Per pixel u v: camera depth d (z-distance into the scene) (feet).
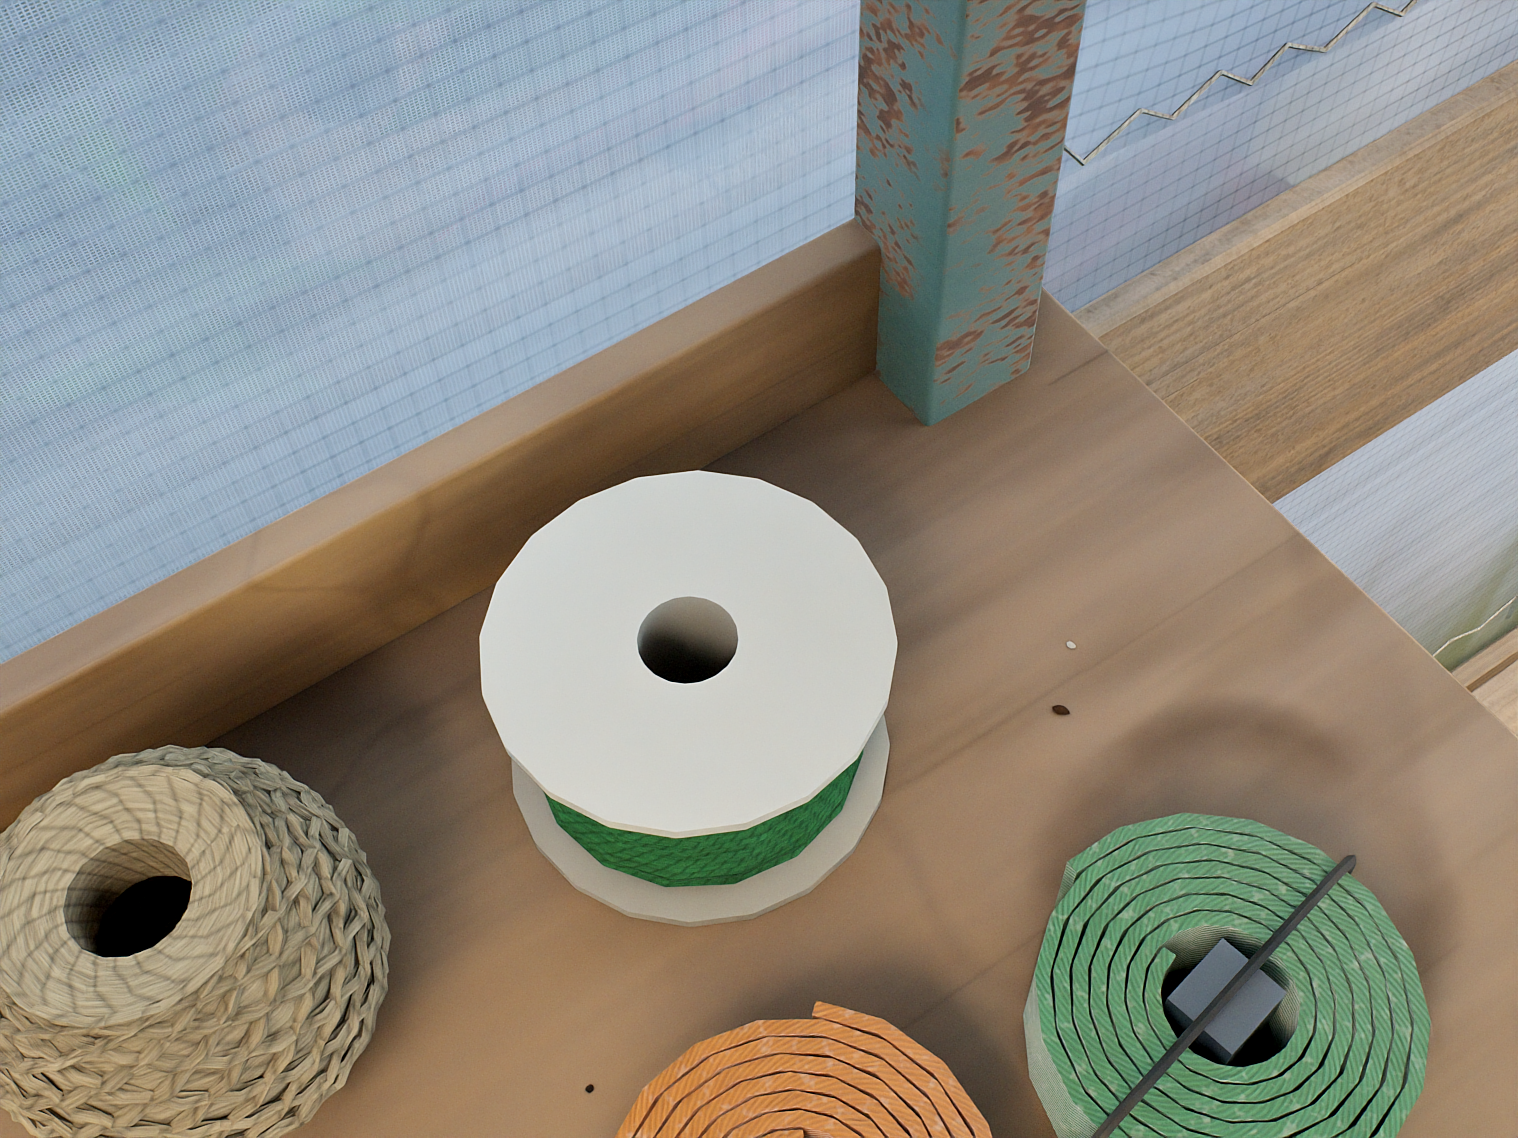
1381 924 1.204
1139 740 1.378
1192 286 2.222
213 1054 1.069
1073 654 1.422
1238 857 1.234
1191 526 1.487
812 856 1.321
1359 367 2.749
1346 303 2.543
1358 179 2.297
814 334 1.486
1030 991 1.217
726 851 1.253
